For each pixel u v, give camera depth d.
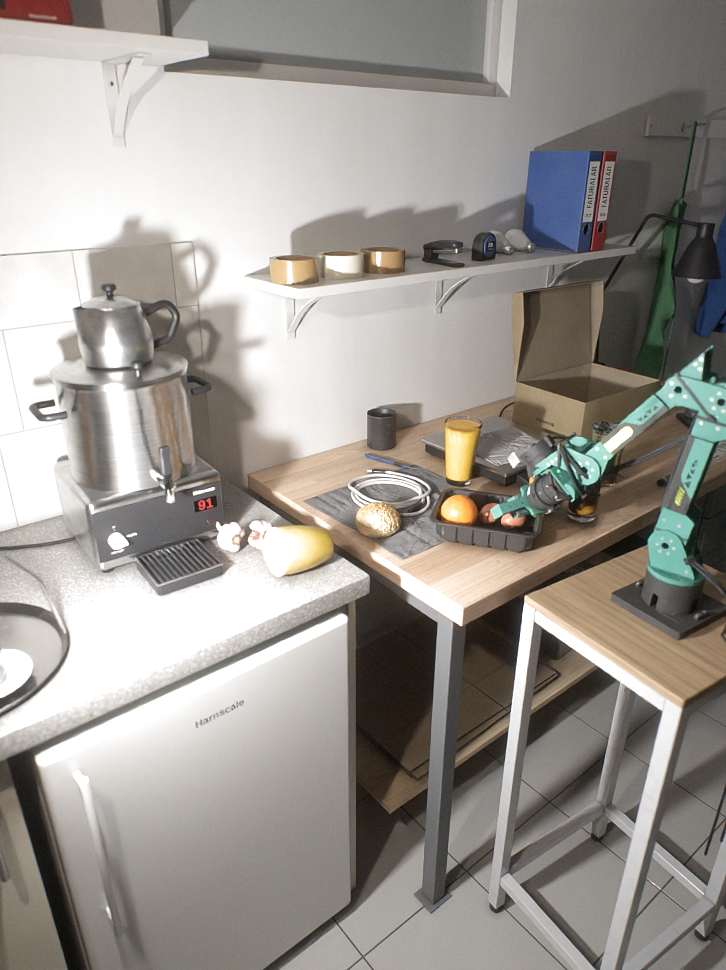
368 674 2.089
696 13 2.286
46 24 1.026
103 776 1.043
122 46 1.098
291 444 1.831
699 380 1.059
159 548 1.320
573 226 1.956
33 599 1.209
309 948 1.567
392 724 1.904
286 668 1.215
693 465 1.106
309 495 1.653
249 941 1.416
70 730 1.020
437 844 1.565
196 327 1.545
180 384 1.262
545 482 1.292
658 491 1.677
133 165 1.357
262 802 1.295
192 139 1.410
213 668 1.144
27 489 1.431
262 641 1.167
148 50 1.129
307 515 1.583
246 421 1.719
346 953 1.557
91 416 1.195
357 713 1.941
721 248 2.789
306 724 1.299
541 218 2.029
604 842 1.812
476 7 1.822
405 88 1.743
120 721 1.038
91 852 1.078
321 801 1.410
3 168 1.224
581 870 1.740
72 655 1.074
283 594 1.225
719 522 1.959
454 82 1.831
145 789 1.104
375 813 1.890
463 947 1.570
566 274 2.317
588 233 1.973
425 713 1.943
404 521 1.526
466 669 2.110
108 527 1.242
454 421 1.691
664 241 2.582
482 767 2.033
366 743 1.877
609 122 2.196
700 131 2.497
